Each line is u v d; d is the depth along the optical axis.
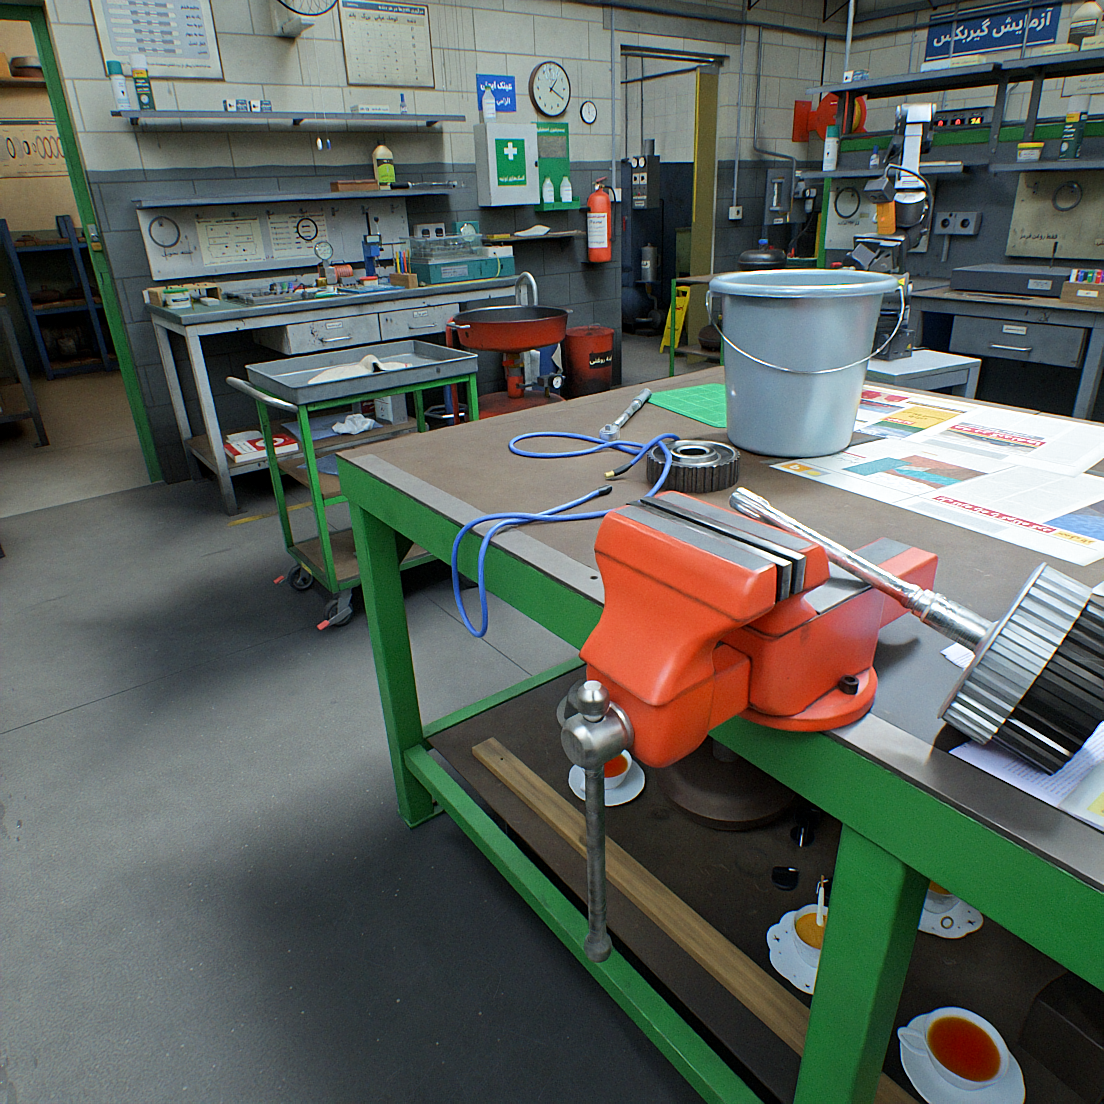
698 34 4.937
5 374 6.793
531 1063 1.210
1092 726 0.495
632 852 1.320
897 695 0.657
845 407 1.202
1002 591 0.815
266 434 2.513
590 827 0.572
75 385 6.307
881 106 5.750
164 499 3.680
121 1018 1.298
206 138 3.489
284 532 2.660
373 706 2.099
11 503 3.719
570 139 4.632
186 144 3.449
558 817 1.377
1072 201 2.819
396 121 3.980
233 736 2.000
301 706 2.111
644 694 0.512
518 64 4.279
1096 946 0.484
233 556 3.041
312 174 3.817
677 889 1.245
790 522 0.659
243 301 3.375
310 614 2.585
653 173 6.704
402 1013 1.294
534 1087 1.176
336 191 3.735
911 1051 0.968
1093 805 0.526
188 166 3.482
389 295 3.545
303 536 3.199
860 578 0.629
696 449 1.175
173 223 3.458
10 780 1.868
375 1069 1.209
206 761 1.912
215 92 3.451
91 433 4.869
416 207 4.195
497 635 2.416
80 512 3.564
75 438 4.774
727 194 5.551
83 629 2.547
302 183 3.803
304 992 1.335
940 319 3.071
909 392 1.602
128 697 2.178
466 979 1.348
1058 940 0.505
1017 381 3.193
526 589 0.949
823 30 5.605
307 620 2.549
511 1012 1.290
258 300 3.270
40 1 3.006
